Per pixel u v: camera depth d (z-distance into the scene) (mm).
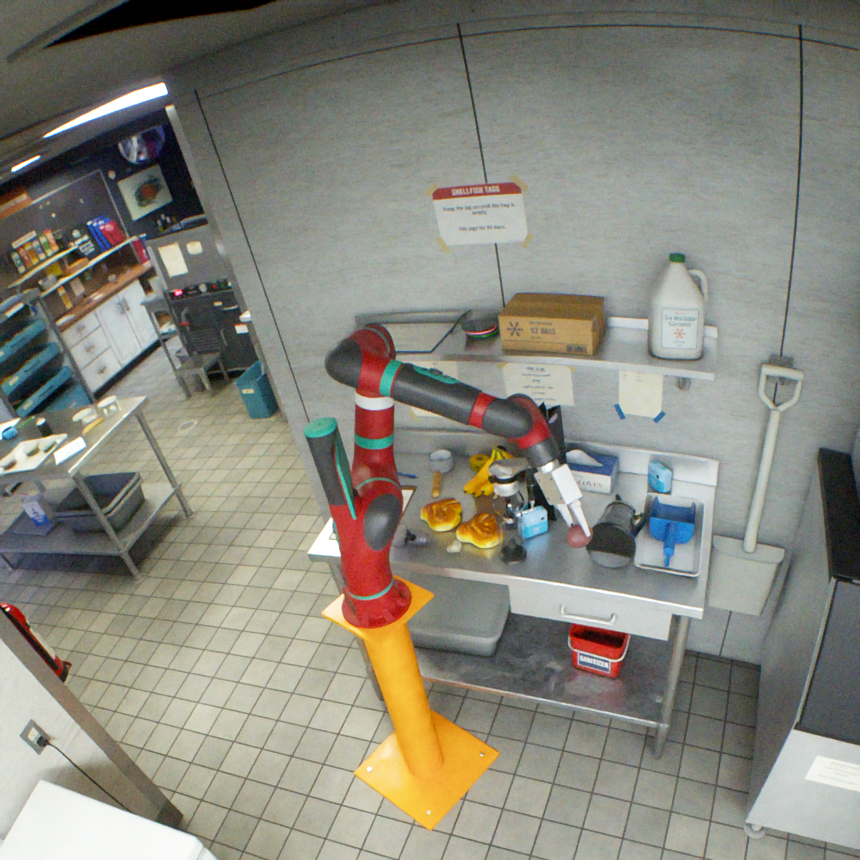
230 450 4440
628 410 1908
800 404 1614
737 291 1419
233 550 3741
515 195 1427
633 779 2463
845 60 738
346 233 1697
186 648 3372
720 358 1618
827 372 1486
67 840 1779
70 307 5179
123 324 5663
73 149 3981
